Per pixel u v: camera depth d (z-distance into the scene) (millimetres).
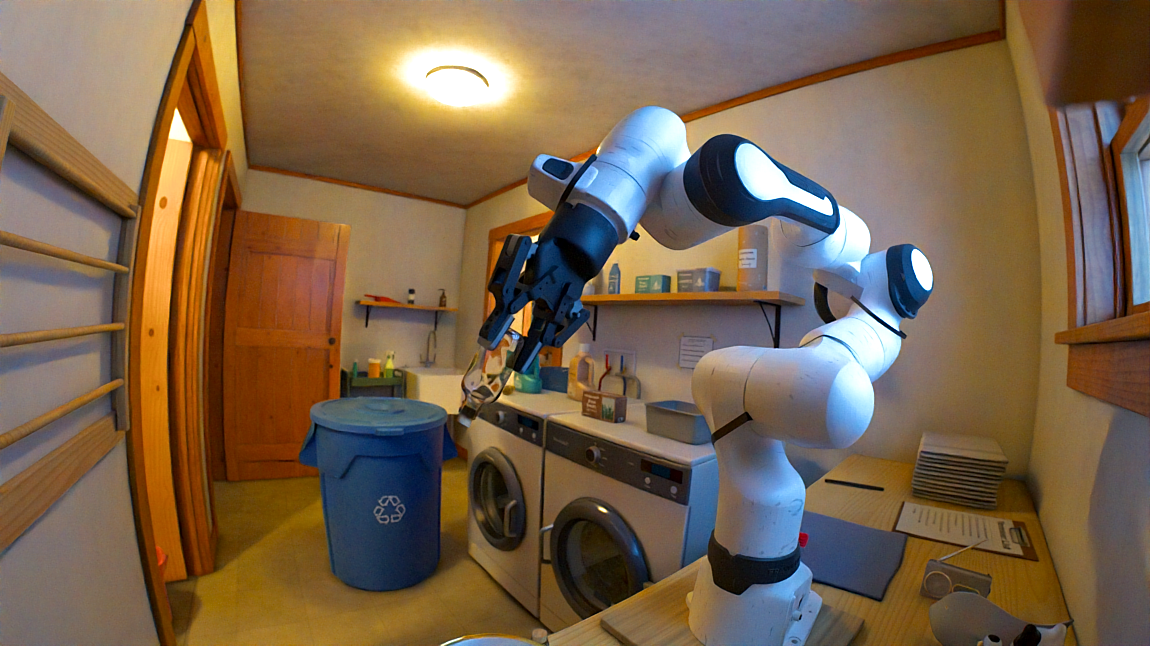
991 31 1007
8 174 261
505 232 3442
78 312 469
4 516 245
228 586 1389
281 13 1219
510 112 2201
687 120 2098
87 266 490
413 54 1617
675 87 1855
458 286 4135
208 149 1434
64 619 329
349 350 3426
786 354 457
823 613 495
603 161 437
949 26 1067
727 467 484
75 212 427
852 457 1353
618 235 460
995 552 590
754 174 390
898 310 571
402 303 3520
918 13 1059
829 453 1490
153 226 1276
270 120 2101
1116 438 359
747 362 489
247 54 1431
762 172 396
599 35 1505
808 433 401
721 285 1931
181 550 1321
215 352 2419
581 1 1306
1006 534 648
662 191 474
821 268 612
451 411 3490
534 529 1663
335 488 1652
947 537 685
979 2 915
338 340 3014
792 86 1647
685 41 1495
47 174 336
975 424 1099
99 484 522
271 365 2679
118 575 535
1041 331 955
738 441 490
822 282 663
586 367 2028
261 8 1166
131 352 696
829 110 1537
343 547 1651
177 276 1396
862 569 616
